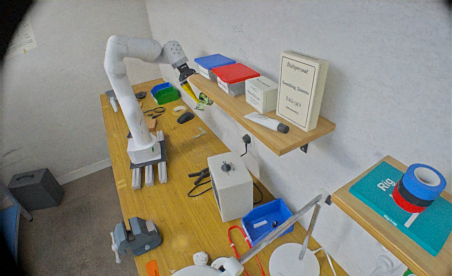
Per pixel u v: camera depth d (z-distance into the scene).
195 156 1.130
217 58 0.724
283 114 0.520
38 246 1.481
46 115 1.653
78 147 1.940
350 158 0.502
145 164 1.040
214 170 0.761
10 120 1.495
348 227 0.588
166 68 1.757
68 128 1.808
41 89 1.540
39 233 1.574
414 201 0.279
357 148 0.475
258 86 0.532
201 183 0.973
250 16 0.623
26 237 1.532
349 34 0.394
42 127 1.678
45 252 1.448
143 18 1.694
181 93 1.622
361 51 0.387
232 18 0.704
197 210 0.871
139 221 0.730
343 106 0.469
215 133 1.278
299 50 0.516
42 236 1.554
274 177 0.853
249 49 0.689
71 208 1.783
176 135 1.285
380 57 0.361
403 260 0.264
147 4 1.591
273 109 0.556
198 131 1.309
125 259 1.441
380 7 0.326
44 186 1.645
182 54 0.905
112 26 1.604
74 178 2.051
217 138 1.247
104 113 1.541
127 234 0.695
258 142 0.862
